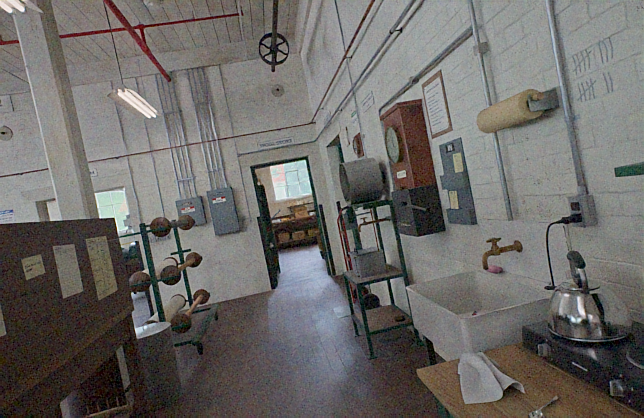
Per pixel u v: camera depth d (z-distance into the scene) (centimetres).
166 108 617.5
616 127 113.2
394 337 342.3
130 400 319.9
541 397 96.7
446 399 103.5
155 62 536.4
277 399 272.9
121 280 257.3
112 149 607.0
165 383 298.1
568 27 122.5
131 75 604.9
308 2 480.0
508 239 173.0
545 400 95.3
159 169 616.3
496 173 175.0
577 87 123.5
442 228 237.0
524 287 155.9
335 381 282.6
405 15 219.9
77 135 346.7
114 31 495.4
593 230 128.5
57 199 332.7
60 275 188.0
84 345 196.9
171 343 308.7
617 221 119.1
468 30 167.2
